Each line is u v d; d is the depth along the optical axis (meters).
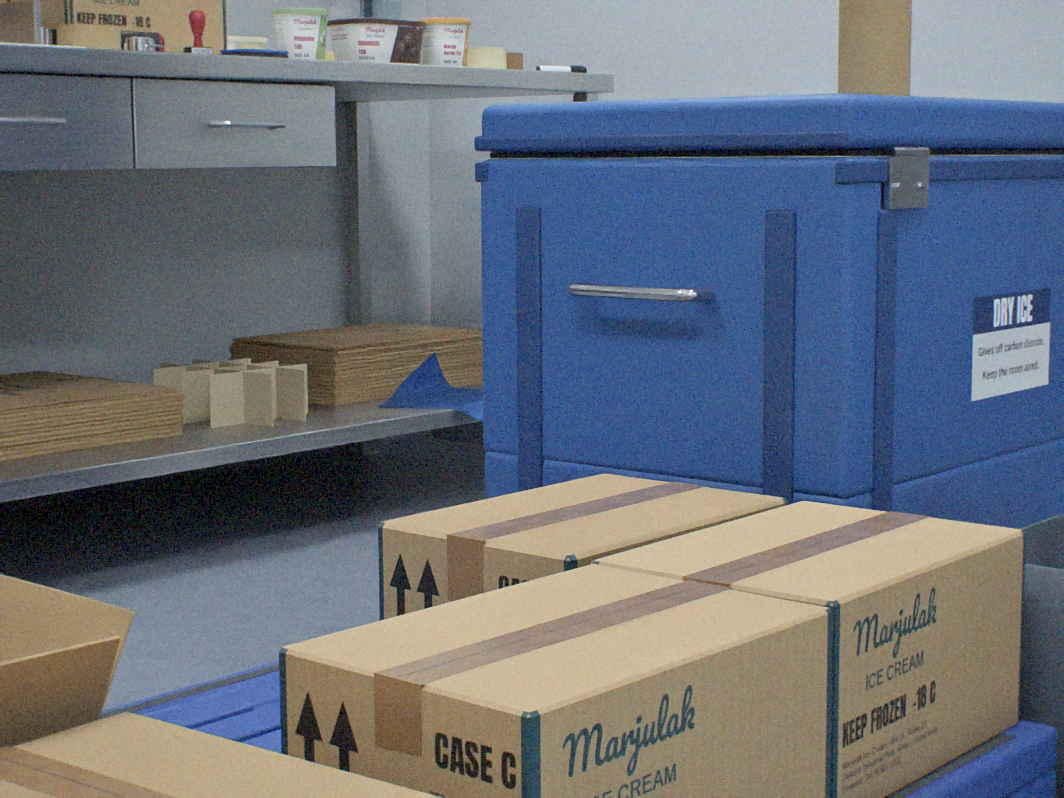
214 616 2.884
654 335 2.205
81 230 3.855
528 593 1.553
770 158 2.078
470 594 1.785
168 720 1.860
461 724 1.260
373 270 4.523
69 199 3.826
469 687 1.278
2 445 3.049
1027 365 2.381
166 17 3.490
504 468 2.388
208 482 4.087
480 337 4.045
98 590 3.064
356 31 3.420
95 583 3.115
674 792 1.348
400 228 4.584
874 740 1.590
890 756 1.615
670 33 4.112
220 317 4.163
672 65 4.117
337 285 4.434
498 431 2.388
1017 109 2.304
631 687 1.298
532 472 2.349
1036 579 1.867
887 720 1.606
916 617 1.633
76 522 3.643
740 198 2.103
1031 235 2.361
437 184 4.631
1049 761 1.809
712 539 1.768
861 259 2.037
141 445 3.211
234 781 1.234
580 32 4.280
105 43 3.139
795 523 1.842
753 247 2.098
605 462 2.276
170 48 3.503
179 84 3.063
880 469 2.096
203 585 3.095
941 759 1.695
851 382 2.043
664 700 1.329
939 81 3.691
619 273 2.230
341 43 3.452
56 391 3.270
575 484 2.071
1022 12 3.560
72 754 1.293
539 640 1.400
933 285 2.170
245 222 4.197
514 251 2.338
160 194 4.006
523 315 2.331
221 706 1.906
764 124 2.071
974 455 2.287
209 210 4.114
